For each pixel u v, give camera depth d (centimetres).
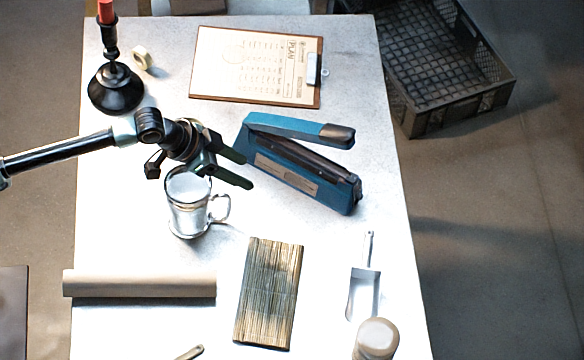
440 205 327.8
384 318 195.5
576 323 307.1
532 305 309.5
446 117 342.4
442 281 311.8
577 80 363.1
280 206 220.2
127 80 228.4
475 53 362.1
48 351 288.7
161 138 161.7
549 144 345.6
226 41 245.4
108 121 229.6
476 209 328.0
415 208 326.4
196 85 236.9
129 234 213.3
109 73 228.0
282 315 204.3
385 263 214.1
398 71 358.1
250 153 223.6
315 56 243.4
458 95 354.9
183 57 242.2
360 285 210.3
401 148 339.7
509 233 323.7
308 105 236.3
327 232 217.4
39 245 308.0
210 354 199.3
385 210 221.8
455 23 366.6
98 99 230.2
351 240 216.7
